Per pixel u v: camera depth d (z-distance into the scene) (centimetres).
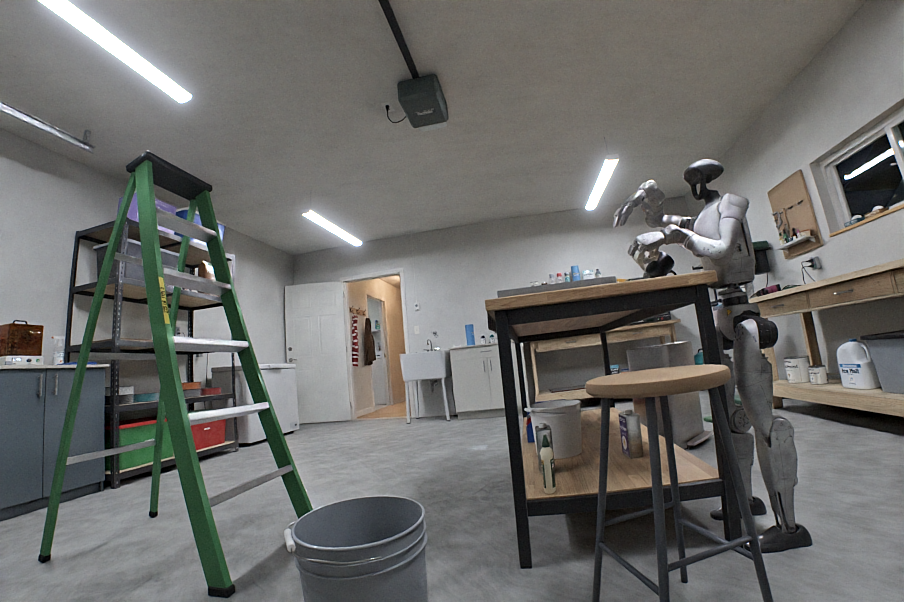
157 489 167.8
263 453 318.9
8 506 160.5
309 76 224.5
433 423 438.0
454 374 448.7
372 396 624.5
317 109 257.8
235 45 190.3
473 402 439.8
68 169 254.8
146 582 107.3
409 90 233.2
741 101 280.1
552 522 139.8
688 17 197.7
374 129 292.4
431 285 531.0
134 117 229.2
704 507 129.1
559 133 322.7
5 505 159.3
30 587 101.7
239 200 376.3
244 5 167.4
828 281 185.0
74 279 253.2
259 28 182.5
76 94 198.9
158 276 129.6
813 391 212.1
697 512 126.3
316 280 565.5
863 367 181.0
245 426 356.3
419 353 458.2
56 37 160.6
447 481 209.9
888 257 198.4
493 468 227.3
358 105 260.4
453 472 227.4
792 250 285.2
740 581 83.8
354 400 538.3
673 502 89.5
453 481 208.9
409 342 524.5
